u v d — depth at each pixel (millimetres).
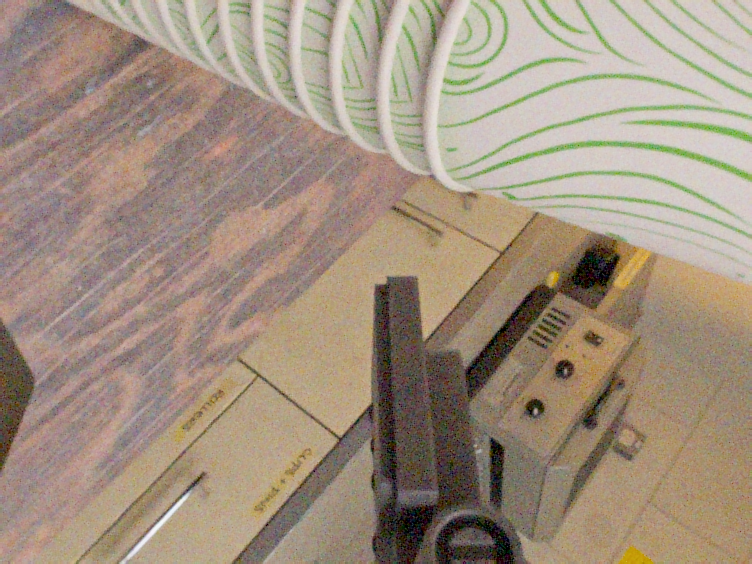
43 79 321
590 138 145
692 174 136
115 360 449
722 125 131
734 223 137
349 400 945
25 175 337
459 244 1076
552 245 1114
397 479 84
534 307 1109
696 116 133
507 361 1059
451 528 84
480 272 1039
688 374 1568
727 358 1495
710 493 1410
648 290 1514
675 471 1446
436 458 95
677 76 134
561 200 162
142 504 900
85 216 376
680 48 134
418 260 1070
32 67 314
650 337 1631
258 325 558
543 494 1048
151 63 362
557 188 159
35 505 456
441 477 93
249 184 467
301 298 1060
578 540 1394
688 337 1535
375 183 592
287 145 478
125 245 408
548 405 1004
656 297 1512
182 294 468
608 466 1473
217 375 547
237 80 236
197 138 411
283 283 557
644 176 142
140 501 903
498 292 1015
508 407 1014
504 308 1076
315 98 197
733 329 1417
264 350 1014
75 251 382
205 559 846
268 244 516
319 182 528
